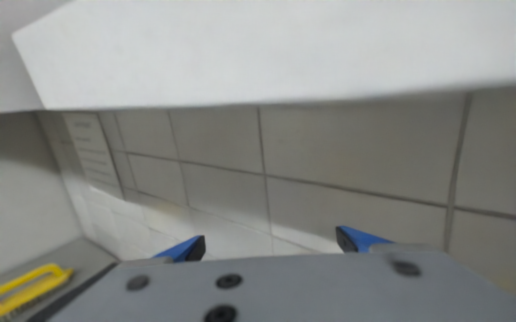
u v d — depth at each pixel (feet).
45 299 2.492
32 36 0.329
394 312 0.195
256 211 1.321
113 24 0.223
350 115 0.876
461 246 0.815
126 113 1.821
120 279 0.287
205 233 1.695
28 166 2.982
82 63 0.280
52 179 3.146
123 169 2.155
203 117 1.342
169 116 1.533
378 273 0.246
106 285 0.278
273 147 1.119
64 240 3.318
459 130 0.728
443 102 0.726
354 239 0.414
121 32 0.220
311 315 0.195
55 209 3.205
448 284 0.227
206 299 0.228
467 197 0.764
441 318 0.189
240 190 1.347
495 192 0.728
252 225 1.376
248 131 1.180
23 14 0.417
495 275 0.794
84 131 2.321
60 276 2.555
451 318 0.189
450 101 0.718
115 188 2.335
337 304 0.206
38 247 3.144
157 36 0.195
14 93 0.415
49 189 3.138
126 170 2.127
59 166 3.153
